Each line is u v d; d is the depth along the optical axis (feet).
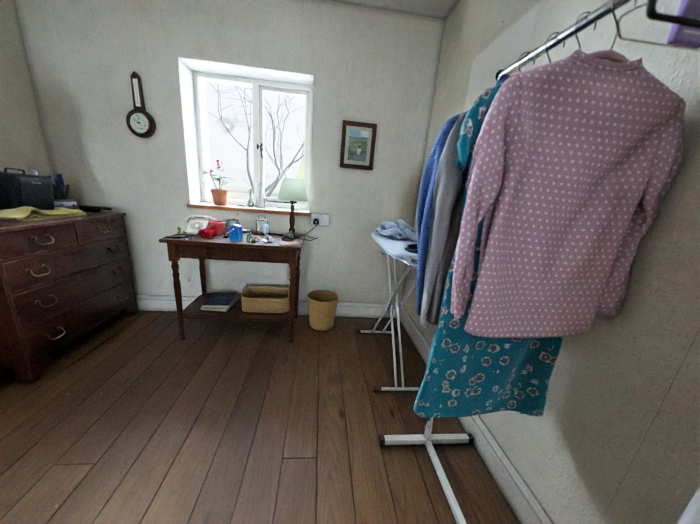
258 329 7.168
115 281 6.599
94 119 6.281
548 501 3.000
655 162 1.987
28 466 3.469
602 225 2.091
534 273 2.221
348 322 7.958
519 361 2.817
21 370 4.692
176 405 4.575
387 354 6.533
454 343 2.593
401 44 6.400
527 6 3.709
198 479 3.480
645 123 1.890
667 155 1.964
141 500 3.207
